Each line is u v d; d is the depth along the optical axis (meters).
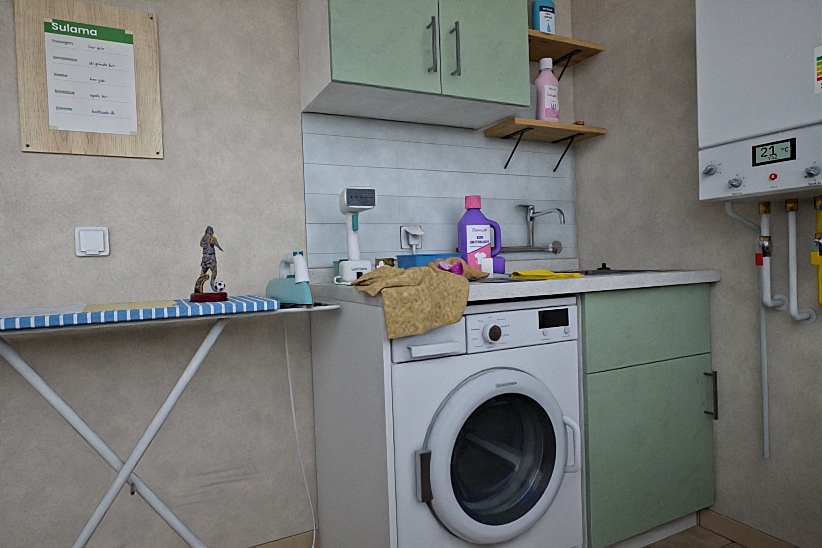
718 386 1.723
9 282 1.350
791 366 1.523
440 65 1.570
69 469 1.412
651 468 1.594
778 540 1.568
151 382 1.502
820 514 1.473
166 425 1.521
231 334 1.603
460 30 1.598
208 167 1.570
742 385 1.652
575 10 2.211
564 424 1.393
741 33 1.325
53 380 1.394
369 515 1.301
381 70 1.477
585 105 2.184
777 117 1.258
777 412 1.563
